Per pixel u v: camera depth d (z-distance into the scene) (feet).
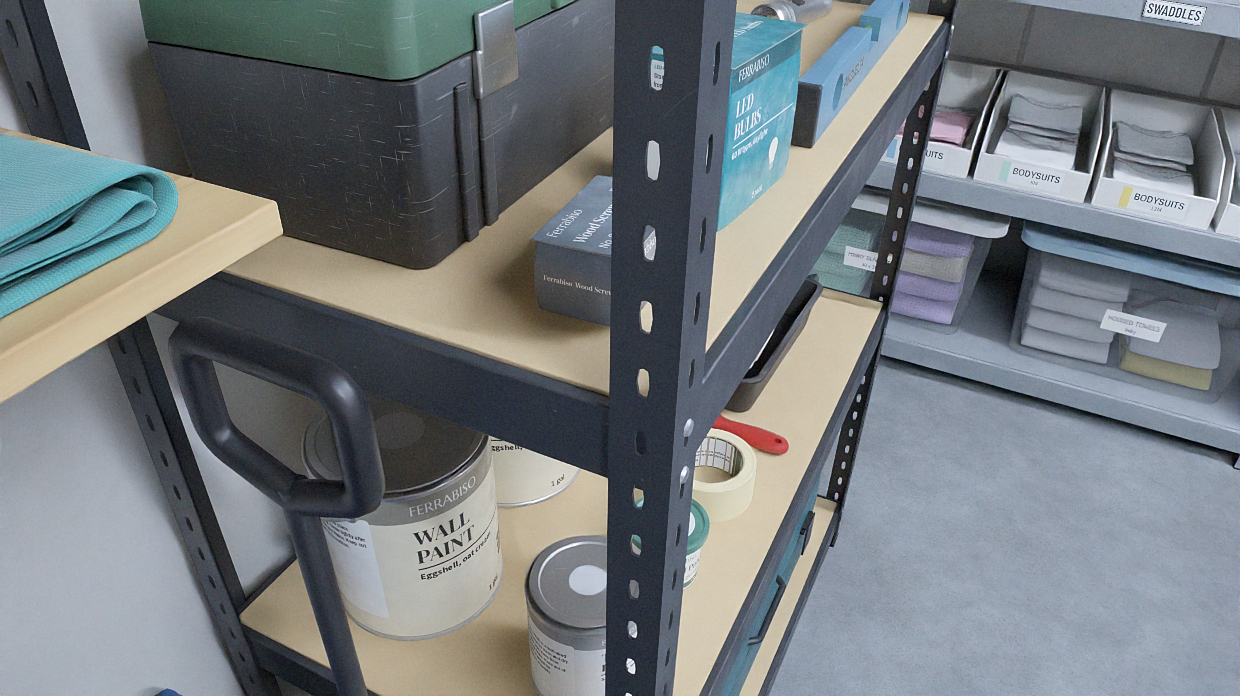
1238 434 5.835
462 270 1.816
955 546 5.359
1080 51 6.476
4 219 1.121
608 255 1.561
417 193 1.696
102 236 1.201
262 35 1.617
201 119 1.812
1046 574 5.181
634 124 1.160
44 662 2.327
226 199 1.408
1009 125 6.262
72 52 1.955
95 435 2.300
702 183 1.207
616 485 1.551
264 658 2.768
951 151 5.800
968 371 6.529
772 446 3.455
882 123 2.592
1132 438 6.215
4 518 2.113
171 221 1.344
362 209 1.765
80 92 2.002
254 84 1.691
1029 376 6.328
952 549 5.338
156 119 2.210
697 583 2.946
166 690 2.556
